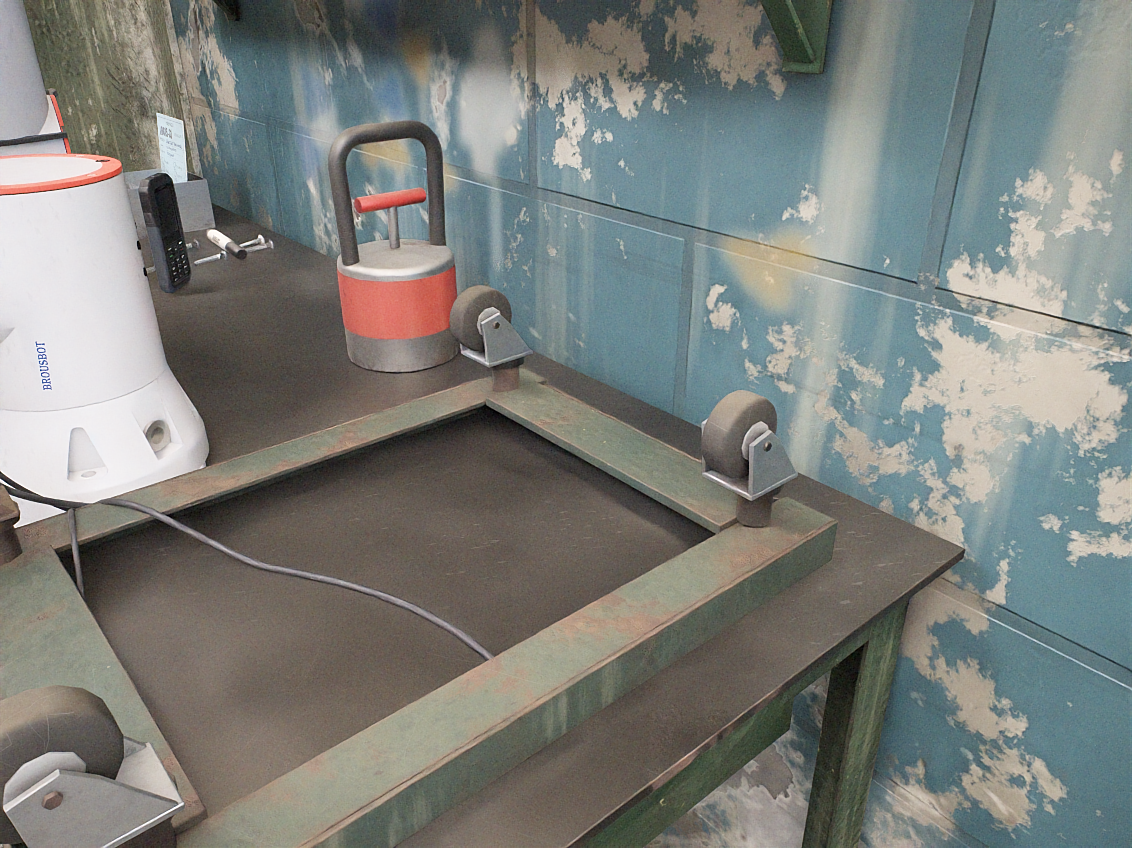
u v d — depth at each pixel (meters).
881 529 0.597
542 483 0.652
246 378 0.825
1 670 0.432
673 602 0.480
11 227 0.523
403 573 0.554
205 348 0.891
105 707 0.309
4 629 0.459
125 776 0.332
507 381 0.712
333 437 0.654
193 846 0.349
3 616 0.468
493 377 0.718
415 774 0.379
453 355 0.864
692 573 0.504
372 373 0.834
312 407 0.769
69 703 0.295
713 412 0.496
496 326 0.670
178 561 0.568
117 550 0.579
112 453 0.593
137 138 1.518
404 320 0.811
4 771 0.282
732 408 0.491
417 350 0.828
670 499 0.569
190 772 0.418
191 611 0.523
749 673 0.474
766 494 0.526
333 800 0.367
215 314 0.980
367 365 0.838
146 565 0.564
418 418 0.682
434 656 0.487
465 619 0.515
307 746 0.431
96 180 0.548
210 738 0.437
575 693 0.430
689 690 0.463
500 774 0.413
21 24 0.750
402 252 0.826
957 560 0.574
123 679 0.425
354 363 0.856
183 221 1.285
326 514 0.616
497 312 0.677
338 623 0.512
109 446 0.591
